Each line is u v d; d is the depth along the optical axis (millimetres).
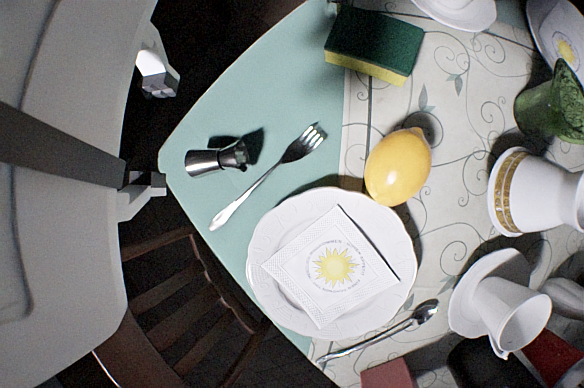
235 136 237
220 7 963
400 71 152
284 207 210
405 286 185
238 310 440
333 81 200
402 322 207
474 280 170
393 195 152
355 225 206
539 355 99
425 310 196
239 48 968
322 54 198
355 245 206
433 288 193
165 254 1287
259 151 232
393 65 152
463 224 177
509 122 145
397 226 182
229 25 965
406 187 143
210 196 256
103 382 1081
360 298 209
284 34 205
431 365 199
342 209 200
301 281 226
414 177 137
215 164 212
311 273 222
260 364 1203
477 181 167
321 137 201
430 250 191
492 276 164
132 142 1115
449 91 164
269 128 225
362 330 203
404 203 195
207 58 1027
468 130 164
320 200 202
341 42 162
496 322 115
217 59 1011
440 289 191
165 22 631
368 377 209
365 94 192
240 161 235
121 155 1121
